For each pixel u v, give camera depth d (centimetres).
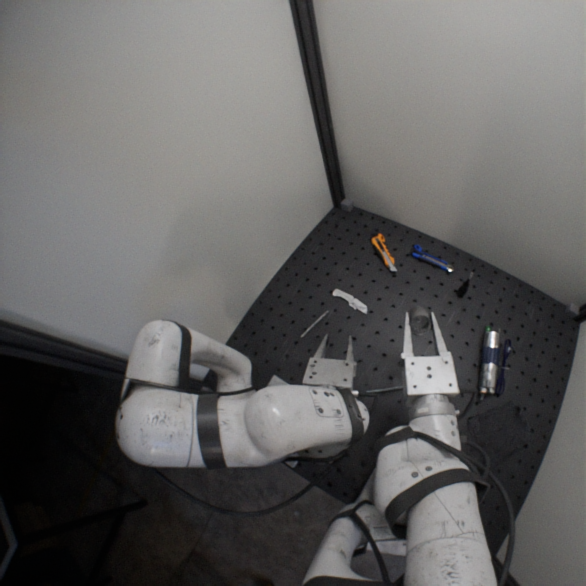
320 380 40.0
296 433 22.7
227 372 38.3
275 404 22.7
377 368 70.3
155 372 21.3
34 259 17.6
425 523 18.3
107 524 97.6
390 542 30.2
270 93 40.9
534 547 40.1
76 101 14.1
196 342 28.0
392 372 69.9
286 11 28.7
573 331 73.8
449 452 29.8
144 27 15.0
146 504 107.5
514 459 60.0
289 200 69.5
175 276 45.7
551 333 73.6
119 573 84.5
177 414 17.1
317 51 39.0
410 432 33.5
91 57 12.6
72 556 81.5
